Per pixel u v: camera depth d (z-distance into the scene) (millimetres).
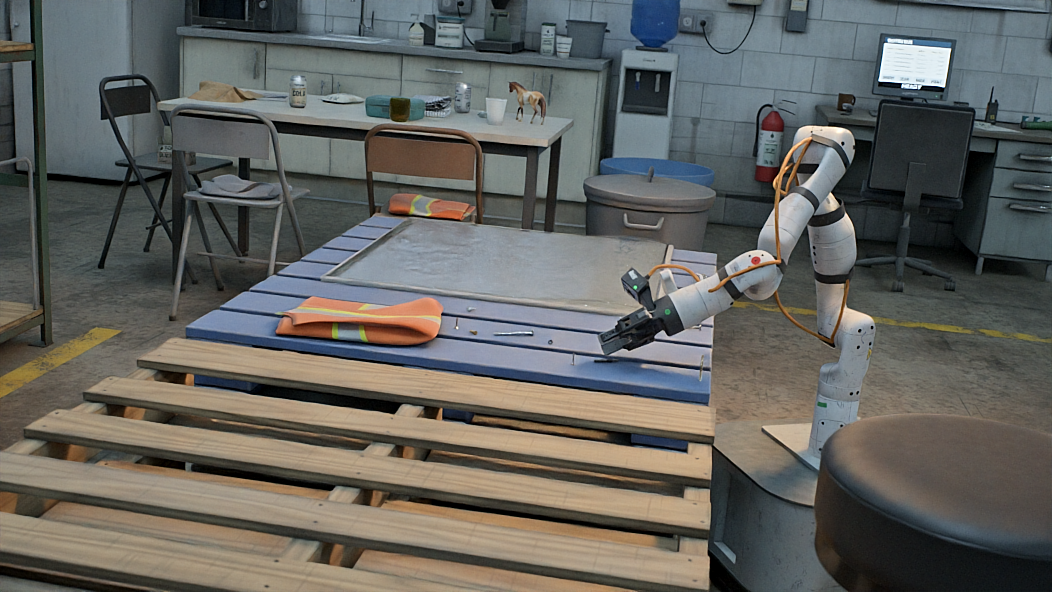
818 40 6371
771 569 2333
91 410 1793
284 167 6454
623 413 1919
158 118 6637
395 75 6220
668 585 1367
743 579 2409
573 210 6311
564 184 6217
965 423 1346
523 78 6111
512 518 1821
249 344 2188
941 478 1177
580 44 6315
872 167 5304
